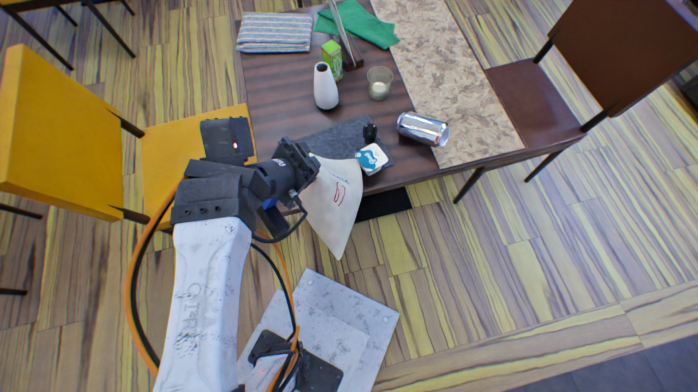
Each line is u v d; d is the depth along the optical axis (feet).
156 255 4.748
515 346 4.220
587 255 4.690
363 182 2.509
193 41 6.494
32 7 5.152
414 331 4.302
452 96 2.829
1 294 4.265
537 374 4.090
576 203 5.015
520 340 4.248
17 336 4.328
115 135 3.323
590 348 4.203
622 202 5.015
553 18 6.661
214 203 1.029
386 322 4.312
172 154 3.702
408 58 3.013
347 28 3.141
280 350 1.754
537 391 4.016
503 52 6.299
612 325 4.312
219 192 1.060
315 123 2.736
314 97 2.730
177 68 6.209
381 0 3.338
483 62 6.199
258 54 3.060
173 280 4.601
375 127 2.503
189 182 1.092
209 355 0.831
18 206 5.083
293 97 2.850
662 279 4.545
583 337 4.256
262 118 2.762
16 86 2.443
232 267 1.005
